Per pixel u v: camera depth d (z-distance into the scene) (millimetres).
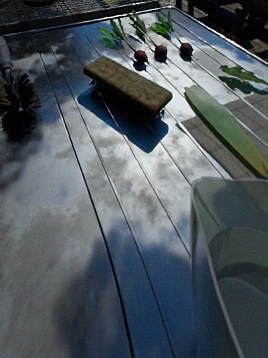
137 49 607
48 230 291
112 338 242
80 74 524
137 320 249
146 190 329
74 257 273
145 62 542
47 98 461
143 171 349
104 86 443
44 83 495
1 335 247
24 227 294
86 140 389
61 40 638
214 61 574
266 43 2061
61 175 341
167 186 334
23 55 575
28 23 745
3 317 252
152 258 276
